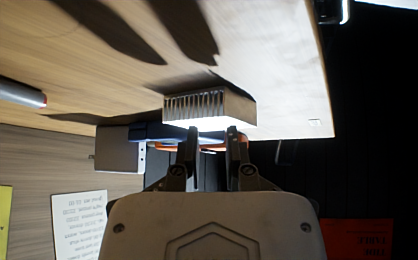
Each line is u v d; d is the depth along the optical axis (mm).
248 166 161
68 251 471
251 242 102
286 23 103
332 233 1309
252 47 128
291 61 143
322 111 269
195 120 211
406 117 1199
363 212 1252
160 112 293
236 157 161
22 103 177
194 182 173
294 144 1402
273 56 138
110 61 146
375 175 1249
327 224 1329
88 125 394
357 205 1274
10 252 366
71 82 181
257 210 115
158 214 113
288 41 119
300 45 122
